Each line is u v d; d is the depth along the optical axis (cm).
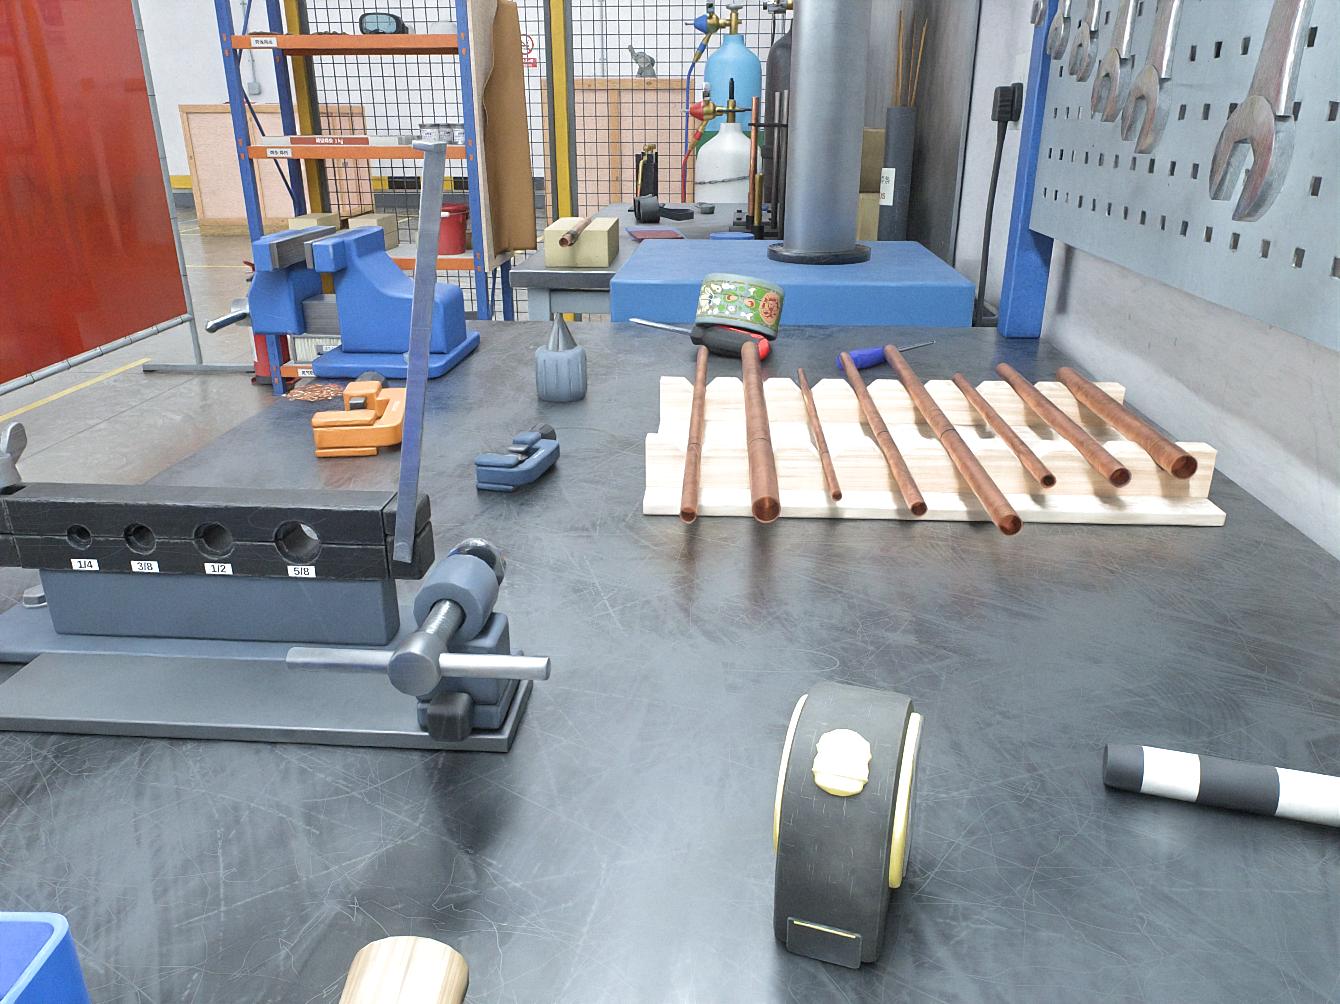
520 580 52.7
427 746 38.6
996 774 37.2
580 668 44.3
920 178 193.3
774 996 27.8
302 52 385.4
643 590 51.6
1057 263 112.2
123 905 31.1
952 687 42.9
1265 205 48.0
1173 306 81.9
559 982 28.3
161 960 29.0
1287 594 51.2
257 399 388.6
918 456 61.6
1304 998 27.8
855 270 130.9
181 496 43.2
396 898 31.3
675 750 38.6
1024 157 103.9
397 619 45.7
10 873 32.4
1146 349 87.1
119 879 32.1
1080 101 90.2
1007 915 30.7
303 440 75.4
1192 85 67.7
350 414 71.5
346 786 36.6
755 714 40.9
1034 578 52.9
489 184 365.8
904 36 217.3
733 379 77.0
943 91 173.1
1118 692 42.5
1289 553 55.9
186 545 43.1
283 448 73.6
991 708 41.3
